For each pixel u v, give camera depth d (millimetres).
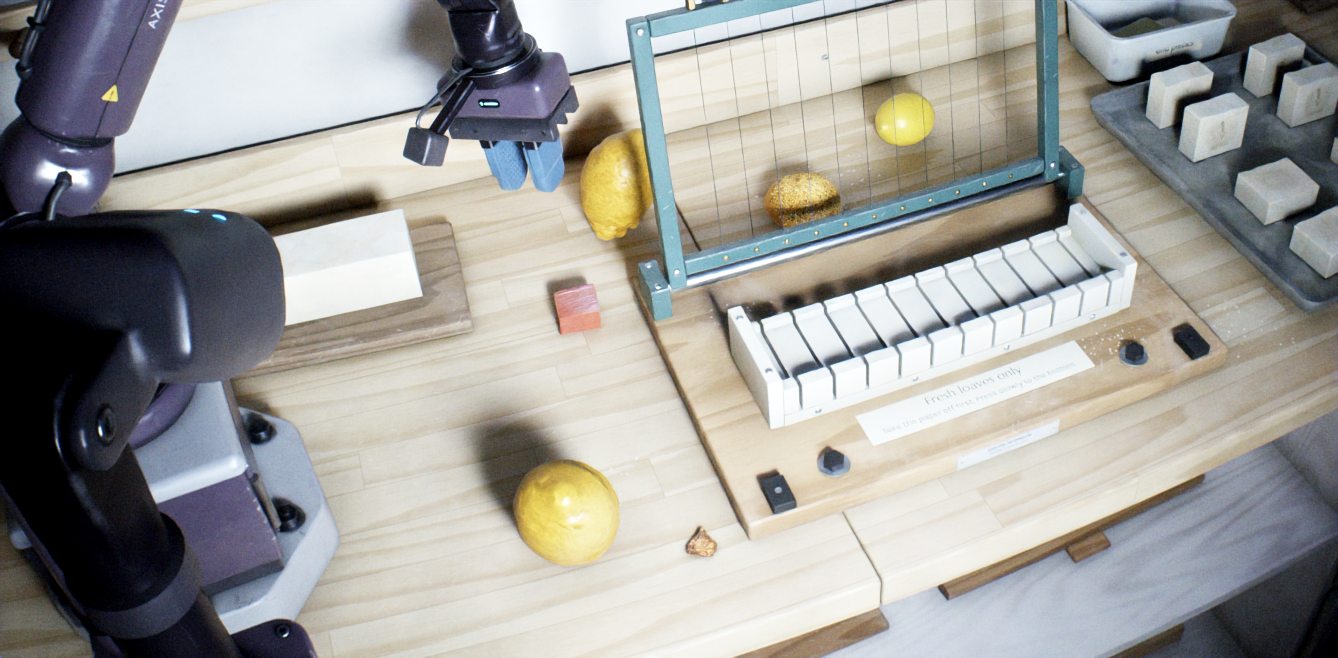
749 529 861
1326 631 1341
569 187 1258
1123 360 982
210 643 277
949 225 1151
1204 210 1150
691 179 1265
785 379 935
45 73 642
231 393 862
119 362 251
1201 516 1288
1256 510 1286
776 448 923
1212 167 1236
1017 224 1147
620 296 1113
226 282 285
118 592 251
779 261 1089
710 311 1062
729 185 1254
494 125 966
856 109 1364
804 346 988
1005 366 987
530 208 1229
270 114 1184
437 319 1065
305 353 1025
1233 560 1229
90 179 672
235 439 738
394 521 884
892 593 846
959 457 910
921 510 889
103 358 247
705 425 946
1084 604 1200
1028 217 1155
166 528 269
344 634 790
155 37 676
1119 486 895
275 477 862
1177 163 1245
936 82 1405
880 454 913
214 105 1157
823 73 1375
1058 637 1167
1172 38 1370
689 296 1079
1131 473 904
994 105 1360
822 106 1372
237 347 288
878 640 1180
